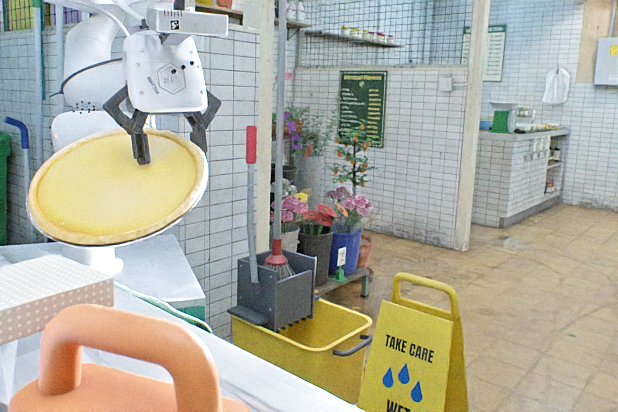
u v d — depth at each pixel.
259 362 0.448
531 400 1.900
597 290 3.047
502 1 5.817
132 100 0.649
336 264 2.683
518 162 4.442
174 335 0.287
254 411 0.385
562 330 2.494
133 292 0.670
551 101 5.514
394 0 5.651
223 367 0.437
